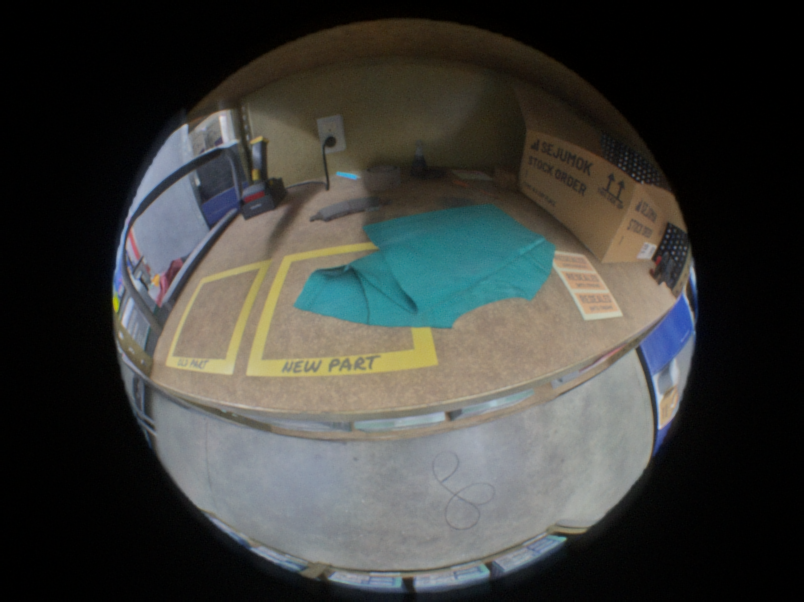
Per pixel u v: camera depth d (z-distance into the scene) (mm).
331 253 236
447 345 158
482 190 378
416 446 809
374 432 453
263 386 134
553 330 162
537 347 152
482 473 695
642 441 429
